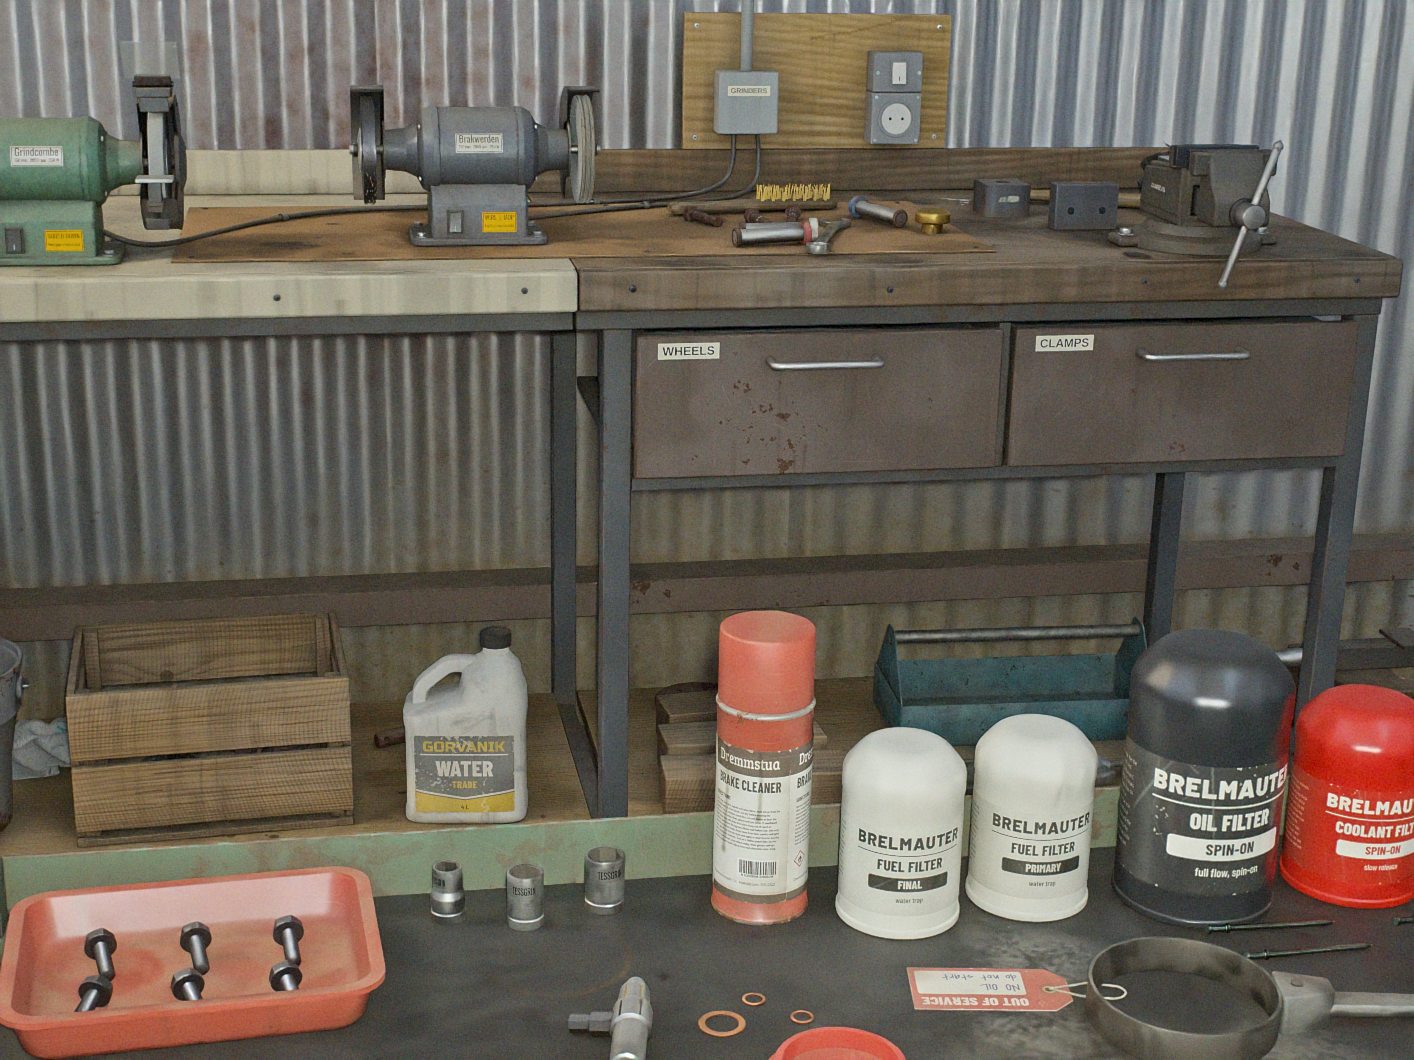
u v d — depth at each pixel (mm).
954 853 1361
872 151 3472
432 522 3669
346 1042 1229
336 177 3322
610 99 3499
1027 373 2923
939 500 3826
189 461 3540
